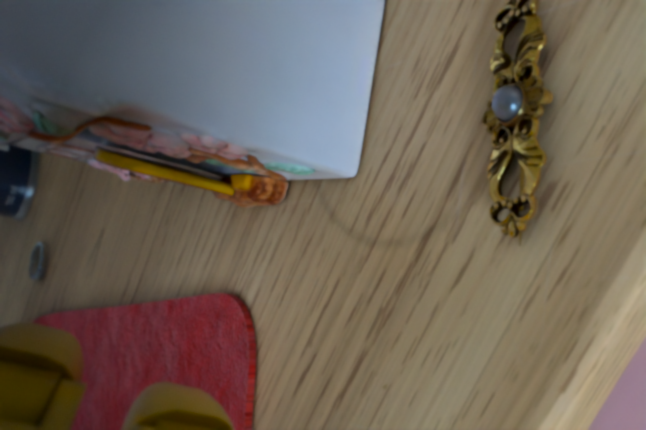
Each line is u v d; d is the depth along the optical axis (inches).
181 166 5.75
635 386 6.24
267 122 4.16
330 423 4.79
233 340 5.80
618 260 3.32
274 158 4.48
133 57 3.38
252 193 5.52
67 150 5.62
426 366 4.18
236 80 3.93
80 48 3.15
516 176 3.89
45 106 3.20
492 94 4.13
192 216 7.05
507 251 3.85
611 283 3.33
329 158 4.67
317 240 5.28
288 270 5.52
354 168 4.91
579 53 3.69
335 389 4.81
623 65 3.47
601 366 3.48
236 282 6.13
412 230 4.47
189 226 7.07
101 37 3.23
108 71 3.28
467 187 4.16
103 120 3.71
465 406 3.89
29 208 12.22
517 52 3.79
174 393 2.85
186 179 5.30
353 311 4.80
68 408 2.17
